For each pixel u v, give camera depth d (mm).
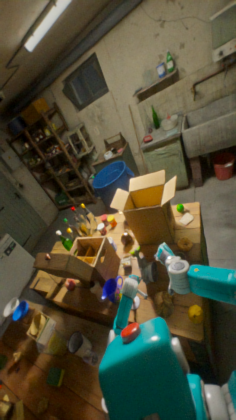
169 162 2438
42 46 1822
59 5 1198
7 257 2776
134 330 314
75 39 2351
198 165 2350
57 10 1223
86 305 1093
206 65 2063
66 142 3553
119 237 1370
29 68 2169
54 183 4472
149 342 275
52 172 3637
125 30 2112
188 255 976
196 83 2172
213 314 1445
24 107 3355
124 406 260
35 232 3931
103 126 3036
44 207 4199
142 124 2776
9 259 2800
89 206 3899
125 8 1893
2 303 2654
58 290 1311
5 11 1007
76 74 2726
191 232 1068
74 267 813
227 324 1358
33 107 2826
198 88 2221
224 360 1234
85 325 1072
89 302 1097
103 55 2358
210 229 1988
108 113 2853
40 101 2910
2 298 2660
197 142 2112
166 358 259
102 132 3119
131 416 256
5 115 3578
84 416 773
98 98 2848
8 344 1281
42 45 1799
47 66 2631
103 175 2858
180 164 2391
